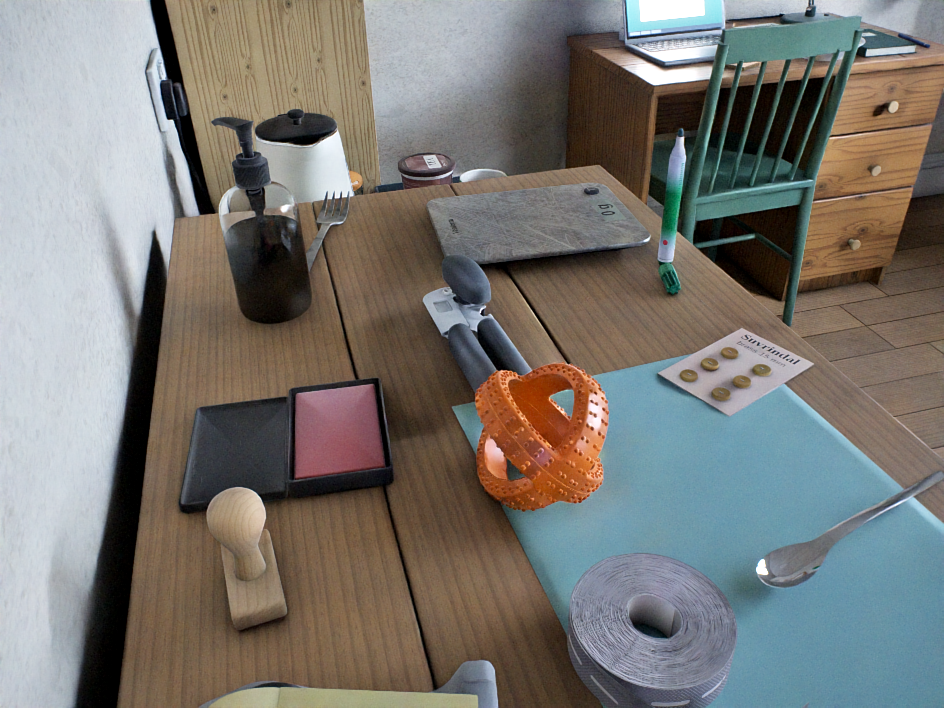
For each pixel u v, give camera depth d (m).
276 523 0.516
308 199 1.128
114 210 0.730
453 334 0.652
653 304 0.738
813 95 2.182
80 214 0.605
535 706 0.404
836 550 0.484
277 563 0.488
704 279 0.776
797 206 2.331
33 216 0.490
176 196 1.183
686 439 0.575
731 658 0.397
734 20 2.518
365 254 0.843
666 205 0.762
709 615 0.417
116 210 0.738
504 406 0.482
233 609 0.440
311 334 0.711
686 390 0.622
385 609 0.457
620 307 0.735
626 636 0.408
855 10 2.655
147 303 0.812
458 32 2.355
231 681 0.421
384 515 0.520
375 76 2.360
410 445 0.578
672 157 0.736
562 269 0.802
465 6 2.320
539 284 0.777
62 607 0.426
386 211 0.938
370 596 0.465
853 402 0.606
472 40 2.378
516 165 2.634
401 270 0.810
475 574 0.476
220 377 0.658
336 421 0.582
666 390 0.625
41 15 0.590
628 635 0.408
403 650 0.434
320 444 0.561
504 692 0.411
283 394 0.636
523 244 0.812
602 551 0.488
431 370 0.658
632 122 2.109
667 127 2.645
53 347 0.486
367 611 0.456
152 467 0.566
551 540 0.497
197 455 0.571
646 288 0.764
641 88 2.002
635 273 0.790
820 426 0.583
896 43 2.123
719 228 2.644
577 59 2.400
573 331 0.703
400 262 0.825
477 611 0.454
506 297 0.757
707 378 0.634
